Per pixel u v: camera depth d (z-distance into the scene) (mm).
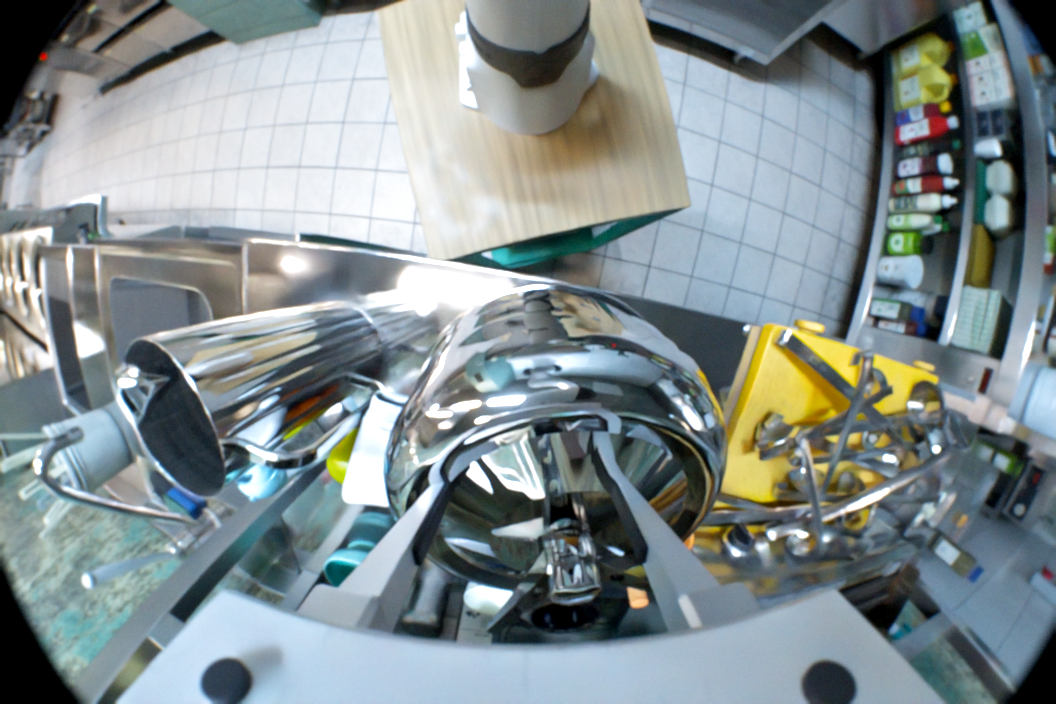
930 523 461
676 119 998
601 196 365
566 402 81
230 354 156
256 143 960
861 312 990
